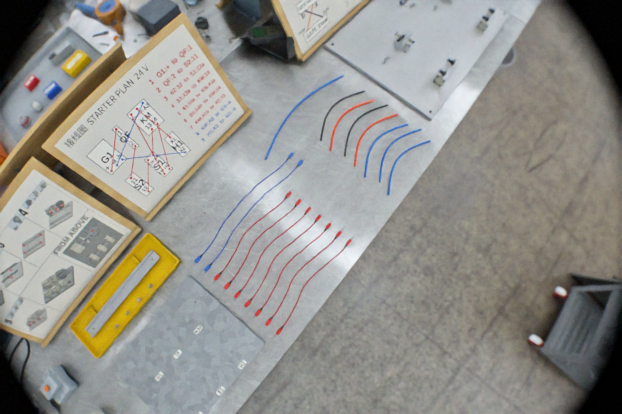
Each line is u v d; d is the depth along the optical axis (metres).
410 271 1.669
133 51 0.974
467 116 1.910
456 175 1.810
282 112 0.929
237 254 0.825
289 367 1.537
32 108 0.915
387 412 1.494
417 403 1.507
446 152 1.843
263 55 0.977
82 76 0.614
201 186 0.867
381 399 1.509
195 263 0.816
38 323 0.704
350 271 1.660
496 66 1.001
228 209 0.853
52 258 0.678
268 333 0.780
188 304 0.773
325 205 0.864
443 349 1.575
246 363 0.744
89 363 0.743
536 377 1.541
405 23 1.015
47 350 0.743
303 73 0.964
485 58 1.007
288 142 0.906
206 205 0.854
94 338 0.756
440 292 1.646
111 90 0.626
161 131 0.751
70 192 0.653
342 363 1.548
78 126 0.608
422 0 1.047
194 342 0.752
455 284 1.658
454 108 0.951
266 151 0.897
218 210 0.852
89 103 0.605
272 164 0.888
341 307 1.615
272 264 0.821
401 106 0.946
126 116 0.674
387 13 1.023
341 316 1.604
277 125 0.918
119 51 0.658
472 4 1.056
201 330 0.759
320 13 0.927
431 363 1.557
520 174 1.827
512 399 1.512
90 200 0.695
